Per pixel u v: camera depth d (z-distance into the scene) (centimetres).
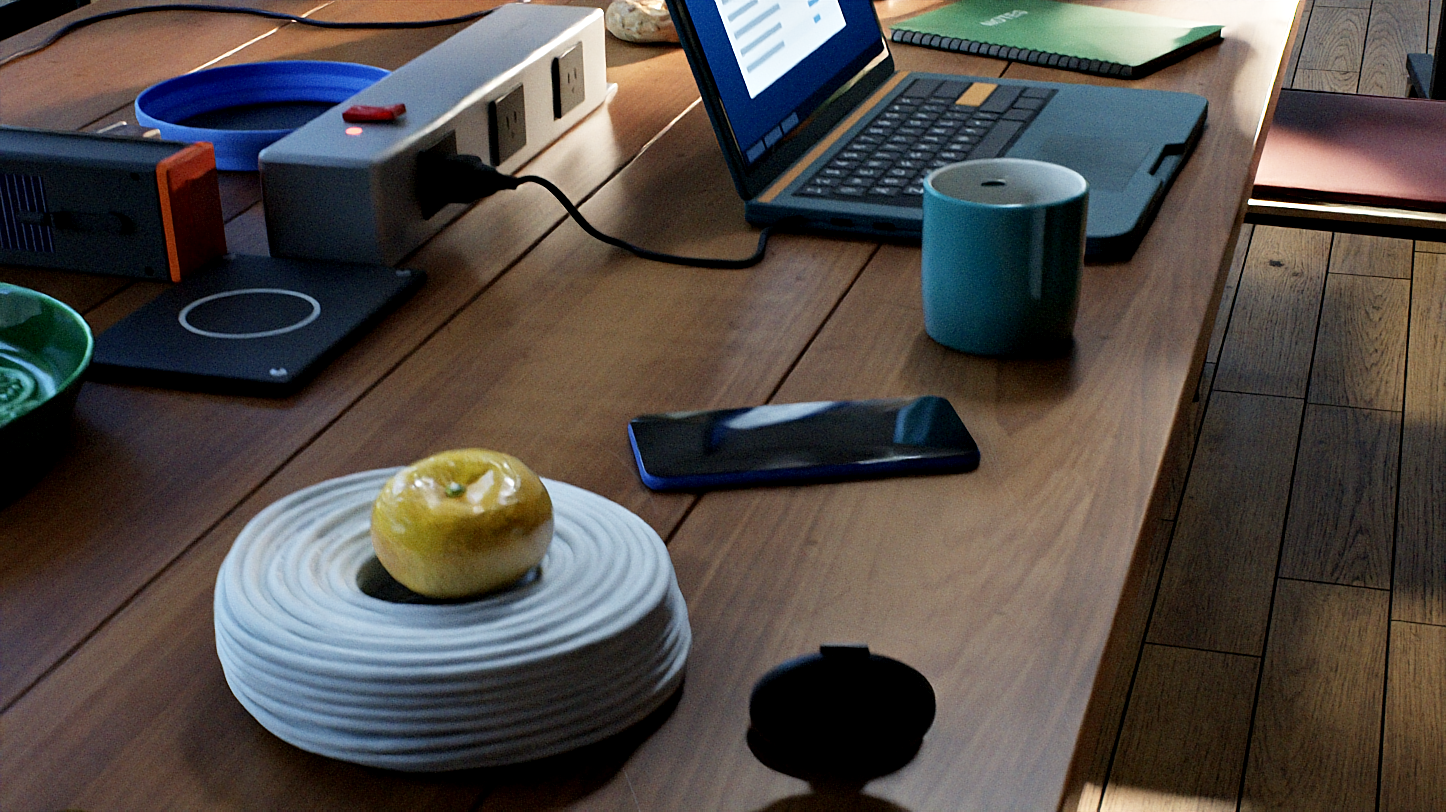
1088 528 96.8
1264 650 221.3
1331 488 253.5
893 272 126.4
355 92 157.8
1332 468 258.3
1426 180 220.7
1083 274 125.9
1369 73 415.8
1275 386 280.5
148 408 109.6
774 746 80.0
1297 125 239.0
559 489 89.7
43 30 179.6
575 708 79.4
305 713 78.7
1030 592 91.5
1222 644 221.2
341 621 79.7
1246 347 292.5
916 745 80.9
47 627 89.5
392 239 126.6
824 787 78.5
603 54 156.8
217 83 157.1
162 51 173.2
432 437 106.1
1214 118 154.1
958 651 87.1
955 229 111.6
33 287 125.3
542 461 103.6
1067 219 111.3
